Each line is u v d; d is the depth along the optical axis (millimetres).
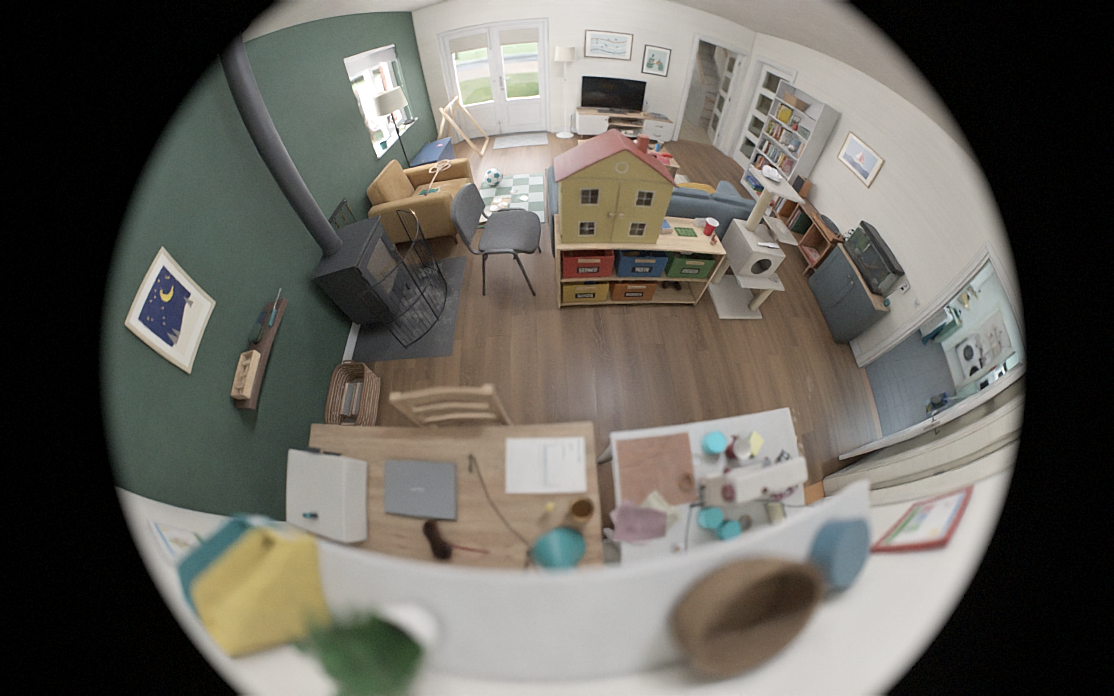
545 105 3374
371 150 1936
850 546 267
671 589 346
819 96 1321
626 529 945
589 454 1068
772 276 1886
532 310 2233
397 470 999
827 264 2063
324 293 1686
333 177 1518
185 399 475
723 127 3458
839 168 1646
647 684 235
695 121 4330
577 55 2485
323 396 1671
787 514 924
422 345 2105
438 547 858
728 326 2191
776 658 184
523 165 3242
